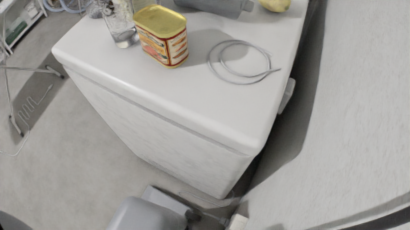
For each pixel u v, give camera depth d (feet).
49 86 4.657
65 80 4.736
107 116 2.120
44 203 3.123
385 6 0.505
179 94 1.113
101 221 3.110
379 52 0.542
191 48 1.284
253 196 2.258
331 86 1.086
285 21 1.460
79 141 3.893
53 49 1.369
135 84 1.150
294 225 0.738
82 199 3.287
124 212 1.358
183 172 2.571
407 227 0.178
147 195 3.241
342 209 0.458
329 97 1.059
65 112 4.243
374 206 0.320
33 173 3.429
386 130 0.397
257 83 1.151
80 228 2.983
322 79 1.370
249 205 2.194
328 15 1.810
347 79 0.841
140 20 1.042
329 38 1.510
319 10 2.696
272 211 1.188
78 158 3.704
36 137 3.886
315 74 1.692
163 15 1.058
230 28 1.388
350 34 0.944
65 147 3.808
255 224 1.424
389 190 0.292
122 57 1.259
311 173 0.871
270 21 1.449
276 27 1.413
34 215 2.934
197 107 1.074
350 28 0.962
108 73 1.199
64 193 3.303
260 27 1.404
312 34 2.803
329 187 0.618
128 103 1.355
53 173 3.490
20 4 5.558
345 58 0.952
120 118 1.851
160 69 1.200
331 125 0.871
